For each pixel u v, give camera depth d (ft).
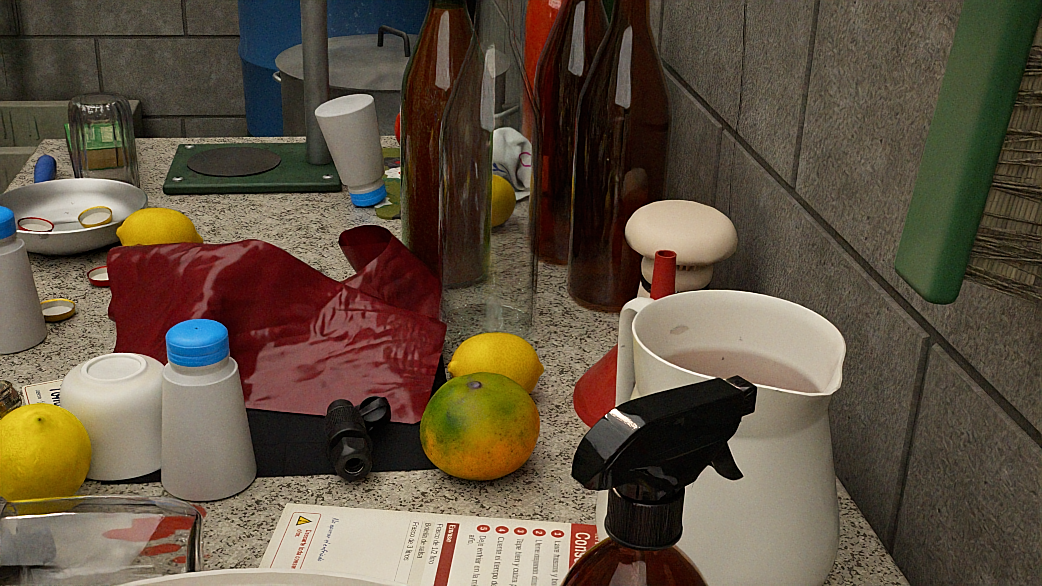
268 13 9.058
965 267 1.770
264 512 2.539
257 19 9.165
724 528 2.036
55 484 2.414
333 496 2.600
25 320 3.148
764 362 2.287
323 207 4.196
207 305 2.943
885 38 2.433
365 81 6.411
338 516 2.531
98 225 3.882
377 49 6.920
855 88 2.583
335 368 2.990
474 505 2.584
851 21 2.593
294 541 2.448
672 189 4.076
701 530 2.045
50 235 3.586
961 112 1.716
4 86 10.623
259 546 2.432
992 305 2.054
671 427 1.555
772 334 2.263
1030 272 1.808
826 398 2.030
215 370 2.497
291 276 3.112
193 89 10.844
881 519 2.518
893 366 2.438
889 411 2.463
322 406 2.908
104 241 3.683
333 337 3.078
